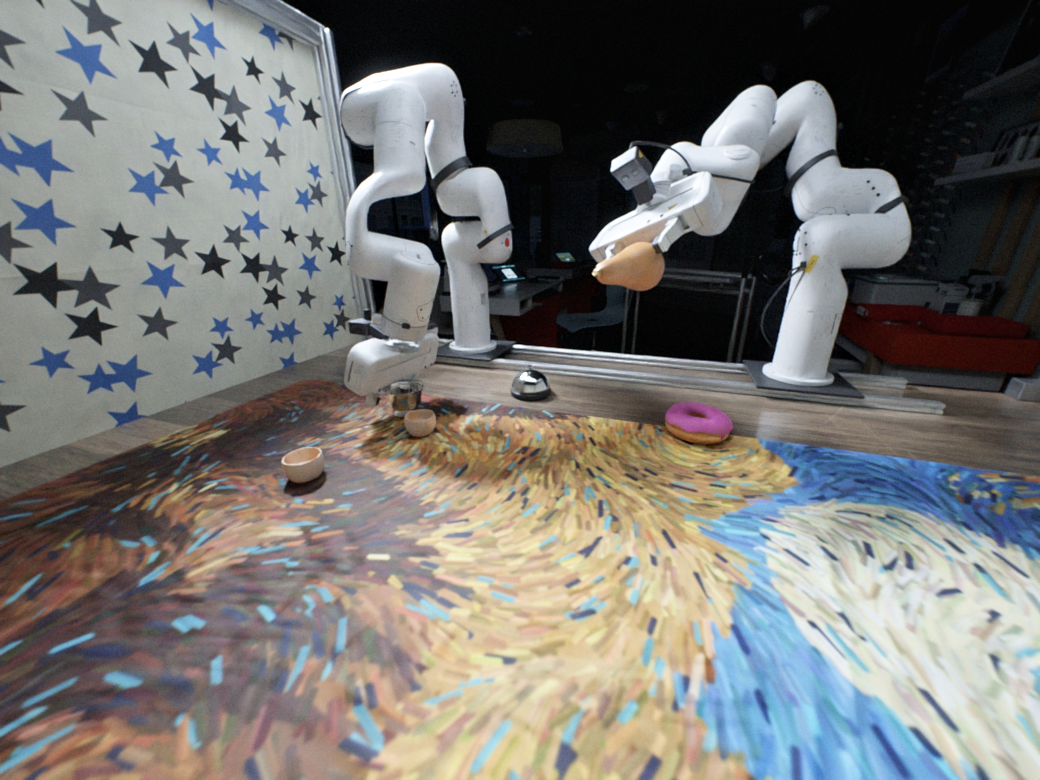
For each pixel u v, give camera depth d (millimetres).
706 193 501
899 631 329
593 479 534
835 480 528
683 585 373
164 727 270
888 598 359
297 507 484
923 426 671
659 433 654
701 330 4841
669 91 4071
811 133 774
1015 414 711
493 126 2867
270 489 519
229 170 822
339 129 1024
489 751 255
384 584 377
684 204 521
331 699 285
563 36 2919
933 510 470
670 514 467
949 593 363
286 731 267
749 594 364
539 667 304
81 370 645
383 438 645
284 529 449
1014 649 315
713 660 308
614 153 6142
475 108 4591
